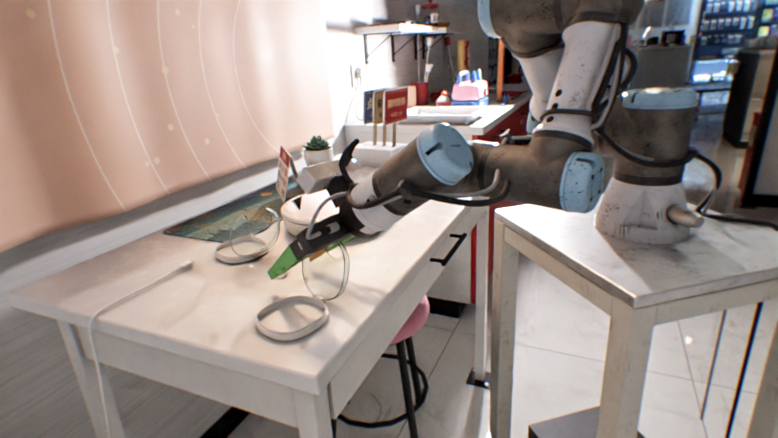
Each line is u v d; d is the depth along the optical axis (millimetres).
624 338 547
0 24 722
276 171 1463
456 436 1325
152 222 1069
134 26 914
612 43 453
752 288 571
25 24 745
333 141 1761
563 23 512
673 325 1779
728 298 565
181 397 1200
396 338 1080
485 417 1387
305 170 532
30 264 848
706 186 3370
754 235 659
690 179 3554
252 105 1231
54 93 789
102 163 867
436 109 1914
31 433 880
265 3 1245
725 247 627
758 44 4387
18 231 771
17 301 681
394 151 1295
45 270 872
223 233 868
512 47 586
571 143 454
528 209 814
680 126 611
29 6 745
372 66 1996
